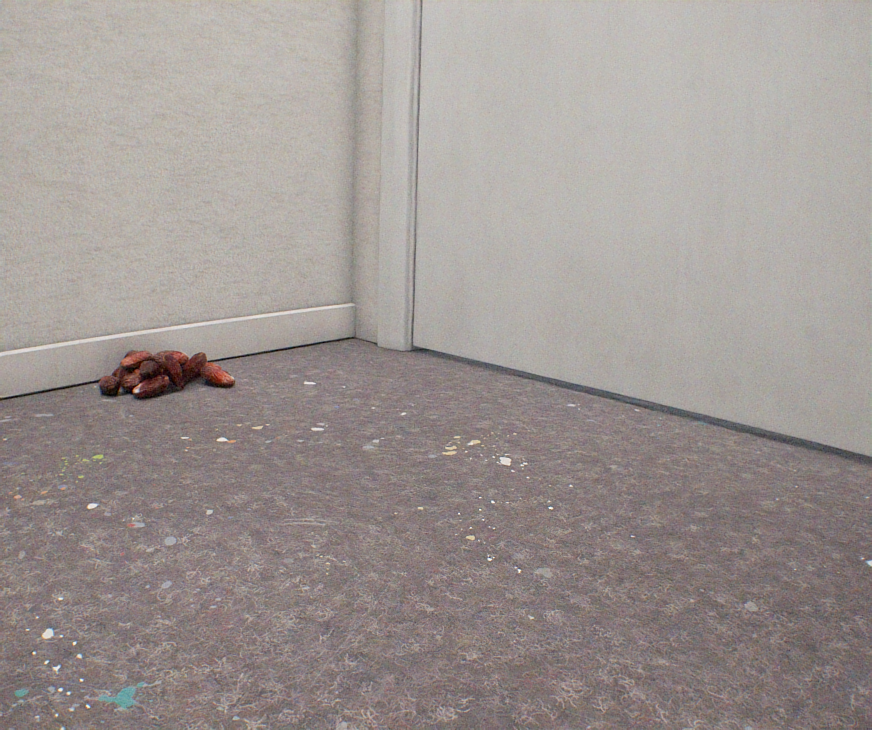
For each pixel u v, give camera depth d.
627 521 0.514
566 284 0.844
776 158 0.639
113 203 0.813
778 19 0.602
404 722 0.305
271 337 1.016
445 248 0.970
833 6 0.558
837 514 0.518
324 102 1.003
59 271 0.782
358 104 1.038
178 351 0.837
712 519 0.516
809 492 0.563
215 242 0.928
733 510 0.531
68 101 0.740
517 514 0.525
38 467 0.571
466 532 0.495
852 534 0.482
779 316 0.669
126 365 0.800
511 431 0.711
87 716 0.288
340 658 0.351
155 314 0.887
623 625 0.383
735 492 0.566
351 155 1.060
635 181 0.756
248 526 0.492
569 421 0.746
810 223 0.628
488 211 0.907
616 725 0.302
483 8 0.851
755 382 0.699
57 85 0.725
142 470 0.580
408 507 0.533
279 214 0.992
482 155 0.898
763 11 0.611
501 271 0.910
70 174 0.765
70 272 0.792
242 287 0.974
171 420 0.711
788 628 0.370
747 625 0.376
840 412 0.637
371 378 0.896
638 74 0.726
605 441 0.687
